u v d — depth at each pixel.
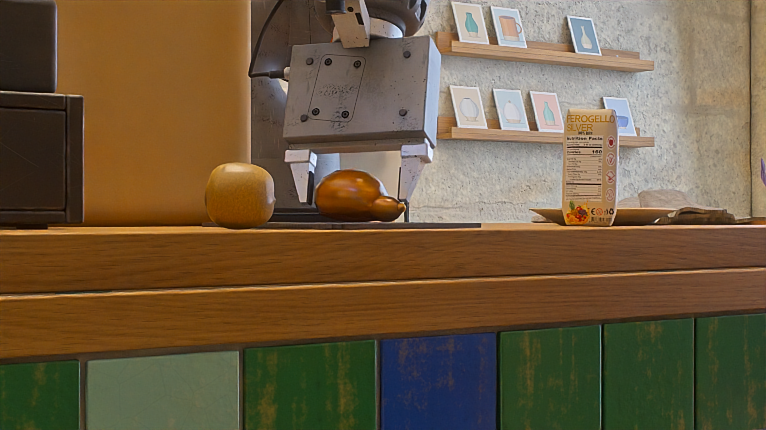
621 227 1.030
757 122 4.223
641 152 3.952
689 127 4.078
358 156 3.116
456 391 0.893
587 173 1.053
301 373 0.820
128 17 1.141
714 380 1.047
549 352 0.941
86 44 1.119
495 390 0.914
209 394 0.782
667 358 1.014
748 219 1.273
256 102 1.666
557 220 1.198
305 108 1.020
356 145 1.008
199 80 1.182
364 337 0.855
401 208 0.980
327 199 1.000
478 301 0.903
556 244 0.963
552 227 1.035
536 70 3.706
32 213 0.895
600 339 0.972
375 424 0.853
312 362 0.825
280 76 1.059
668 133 4.021
